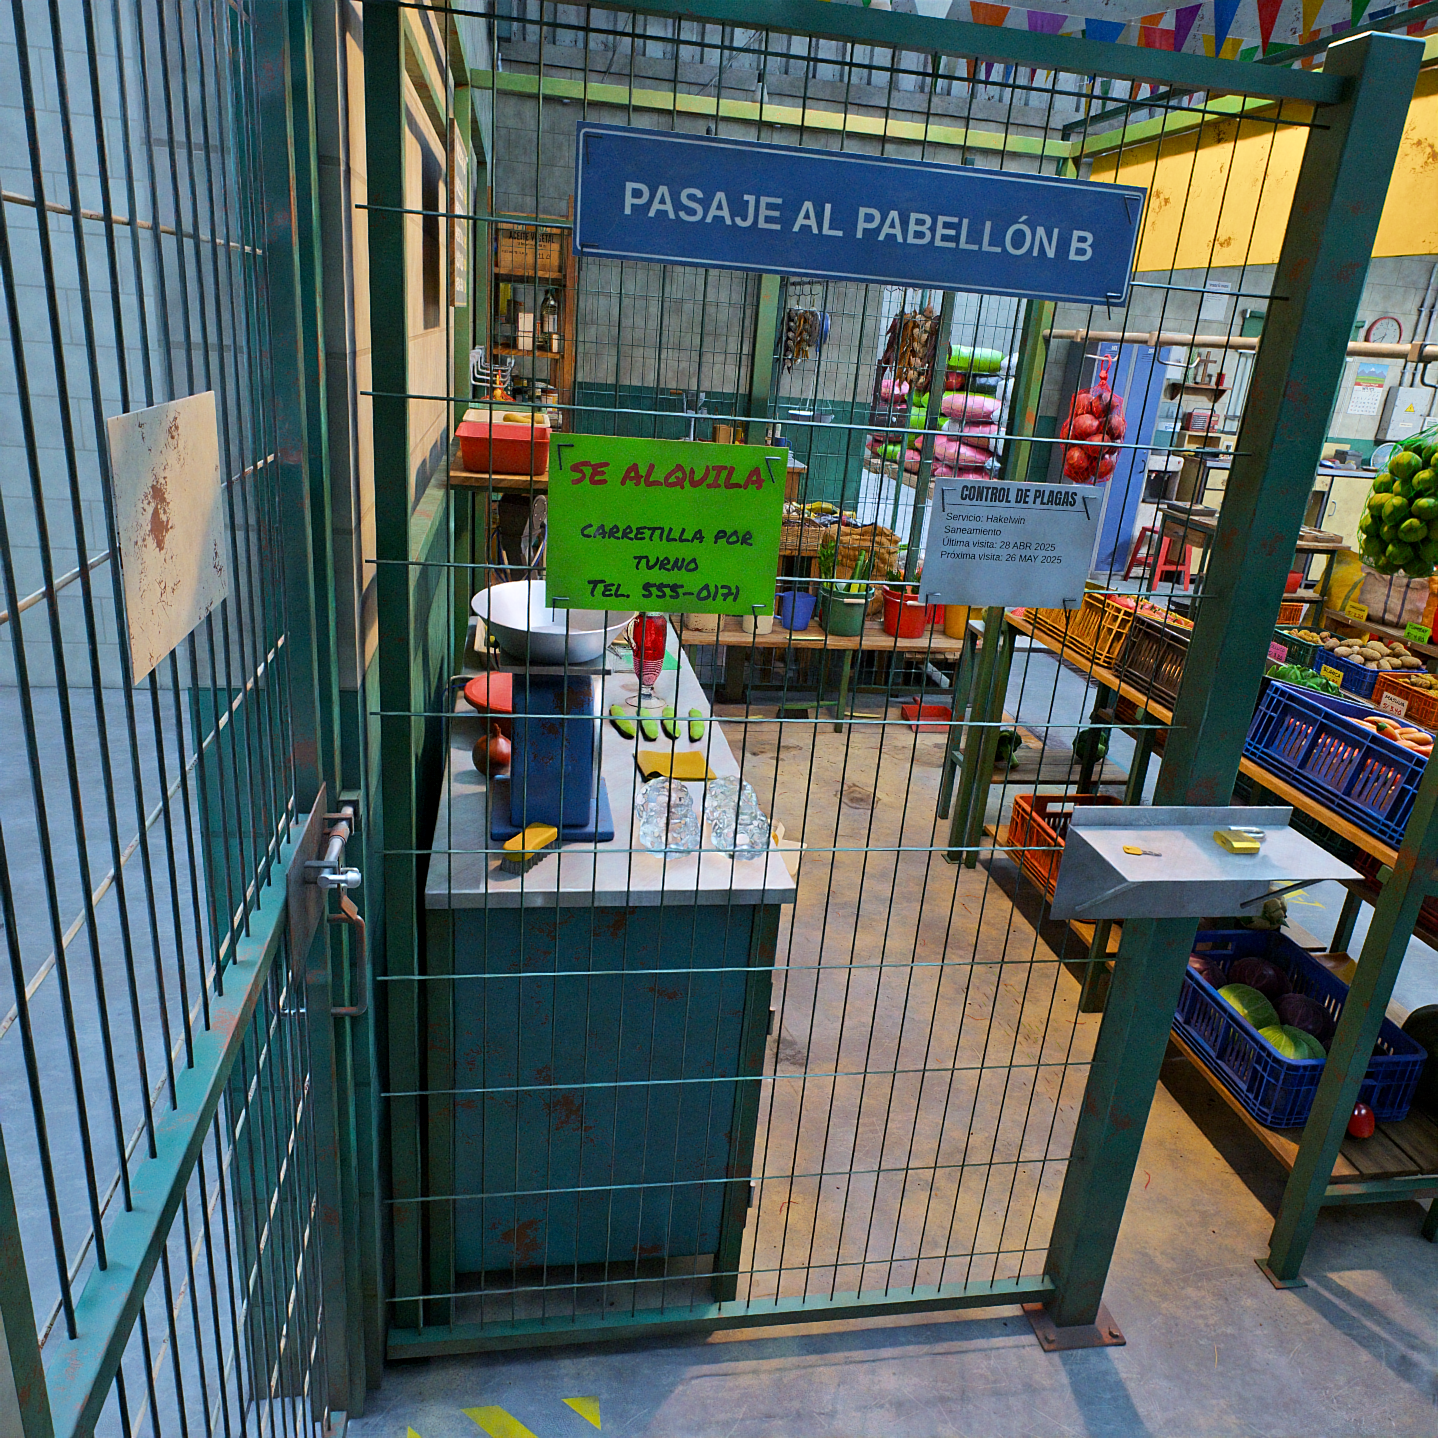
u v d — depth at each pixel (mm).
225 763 1383
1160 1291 2097
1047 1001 3004
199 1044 907
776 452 1385
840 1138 2426
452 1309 1892
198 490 856
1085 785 3691
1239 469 1525
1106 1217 1914
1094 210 1348
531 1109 1779
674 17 1217
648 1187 1875
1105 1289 2091
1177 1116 2589
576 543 1382
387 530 1367
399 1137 1681
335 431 1270
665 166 1250
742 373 8182
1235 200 2389
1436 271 8821
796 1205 2229
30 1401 539
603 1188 1748
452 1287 1875
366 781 1477
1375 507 1969
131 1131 2274
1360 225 1380
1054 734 5116
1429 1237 2273
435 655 2736
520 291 7732
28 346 4198
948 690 5405
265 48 1053
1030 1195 2308
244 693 1031
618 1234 1899
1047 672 6101
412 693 1464
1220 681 1576
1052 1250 2006
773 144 1261
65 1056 2475
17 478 4350
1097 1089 1863
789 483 7059
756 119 2870
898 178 1297
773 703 5213
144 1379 1765
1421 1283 2168
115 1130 716
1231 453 1494
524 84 2753
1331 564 6119
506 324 5312
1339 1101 1996
